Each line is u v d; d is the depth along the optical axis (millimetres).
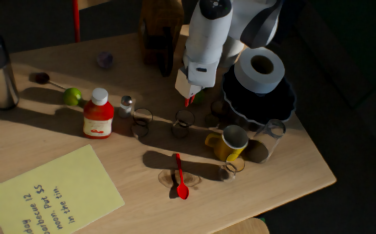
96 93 997
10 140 1094
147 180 1125
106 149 1146
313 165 1285
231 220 1120
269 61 1287
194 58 898
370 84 2281
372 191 2190
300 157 1290
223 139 1144
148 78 1316
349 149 2310
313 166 1283
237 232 1405
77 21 1519
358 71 2336
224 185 1173
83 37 2293
